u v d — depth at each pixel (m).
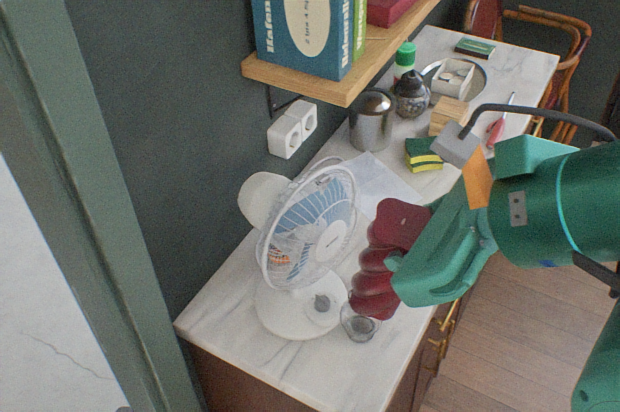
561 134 2.315
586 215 0.469
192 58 0.952
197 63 0.968
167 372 1.091
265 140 1.261
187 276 1.165
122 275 0.875
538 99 1.666
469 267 0.550
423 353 1.449
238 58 1.068
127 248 0.864
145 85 0.877
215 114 1.063
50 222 0.798
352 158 1.505
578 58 1.961
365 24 1.048
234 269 1.261
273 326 1.138
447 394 1.960
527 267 0.551
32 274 2.384
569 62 1.930
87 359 2.099
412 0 1.186
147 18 0.834
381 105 1.444
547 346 2.074
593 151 0.485
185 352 1.263
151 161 0.948
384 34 1.130
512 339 2.099
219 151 1.116
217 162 1.123
